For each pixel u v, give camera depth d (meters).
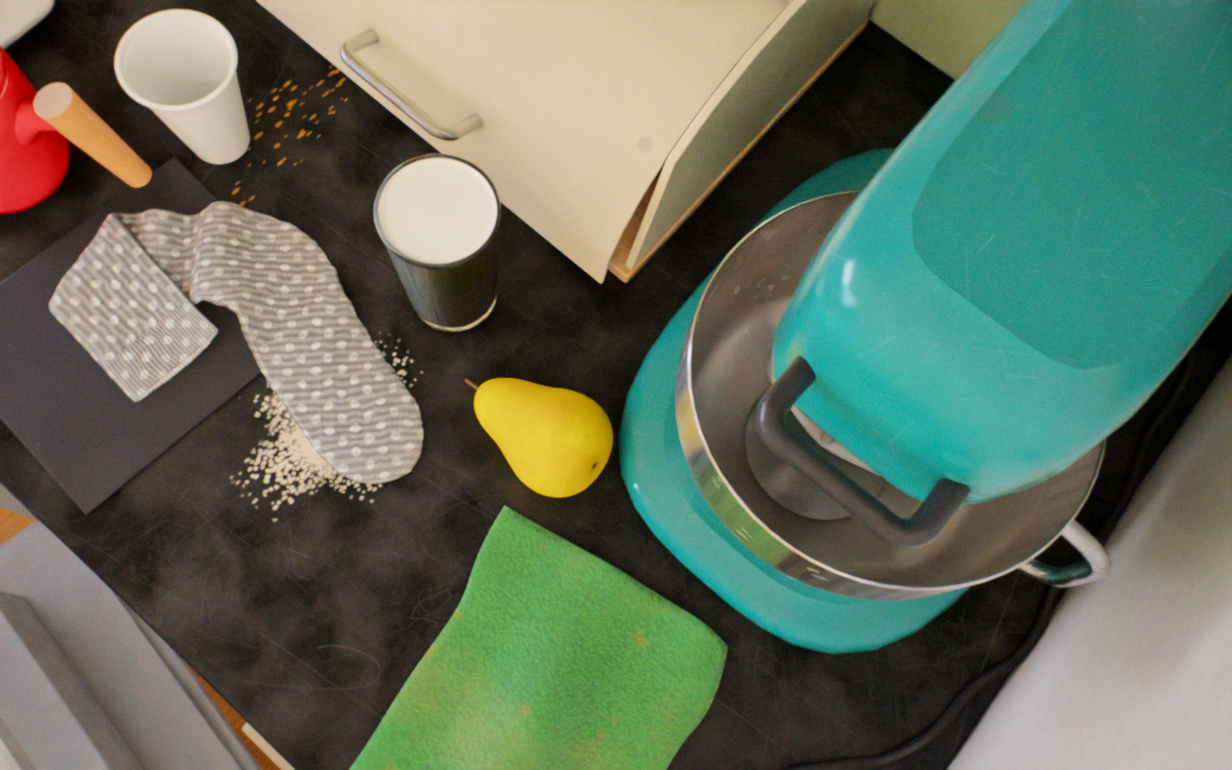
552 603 0.636
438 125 0.646
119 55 0.642
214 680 0.619
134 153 0.678
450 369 0.689
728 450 0.617
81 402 0.666
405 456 0.663
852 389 0.379
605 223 0.648
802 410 0.434
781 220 0.534
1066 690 0.565
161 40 0.667
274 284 0.690
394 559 0.647
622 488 0.669
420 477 0.664
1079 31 0.381
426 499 0.660
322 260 0.705
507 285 0.712
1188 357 0.717
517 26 0.628
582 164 0.637
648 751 0.612
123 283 0.681
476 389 0.674
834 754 0.624
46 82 0.742
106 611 1.341
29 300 0.686
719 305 0.582
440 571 0.646
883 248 0.353
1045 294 0.346
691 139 0.596
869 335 0.355
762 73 0.628
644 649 0.634
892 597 0.498
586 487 0.643
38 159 0.668
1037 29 0.383
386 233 0.573
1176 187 0.362
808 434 0.640
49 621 1.333
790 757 0.622
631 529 0.661
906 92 0.781
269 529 0.649
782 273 0.600
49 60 0.747
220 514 0.650
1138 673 0.510
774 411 0.385
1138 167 0.364
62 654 1.313
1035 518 0.528
